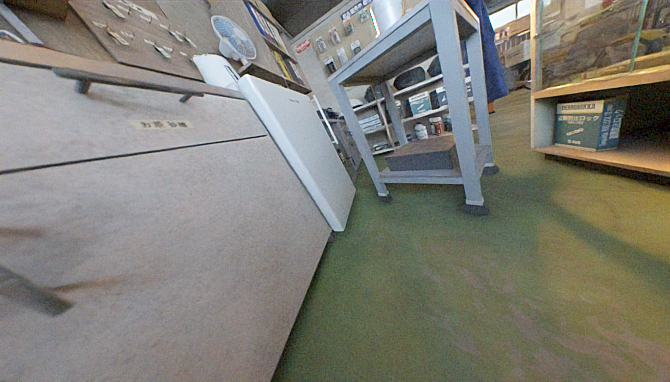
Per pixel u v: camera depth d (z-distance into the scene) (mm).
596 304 275
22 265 137
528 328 274
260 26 1110
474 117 2314
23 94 163
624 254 325
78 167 177
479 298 334
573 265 335
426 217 624
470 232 494
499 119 1723
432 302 354
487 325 293
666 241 323
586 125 555
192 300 222
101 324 159
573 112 579
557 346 247
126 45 594
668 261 296
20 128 155
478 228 498
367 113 1915
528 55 2599
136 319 177
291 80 1242
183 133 282
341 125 1526
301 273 422
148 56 646
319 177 617
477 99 631
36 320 134
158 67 666
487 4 3625
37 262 142
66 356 140
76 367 142
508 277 352
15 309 129
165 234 220
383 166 1467
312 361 325
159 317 192
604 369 218
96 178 185
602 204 441
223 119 366
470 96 1361
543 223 445
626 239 348
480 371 249
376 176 751
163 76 282
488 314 307
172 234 226
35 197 151
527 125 1252
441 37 355
